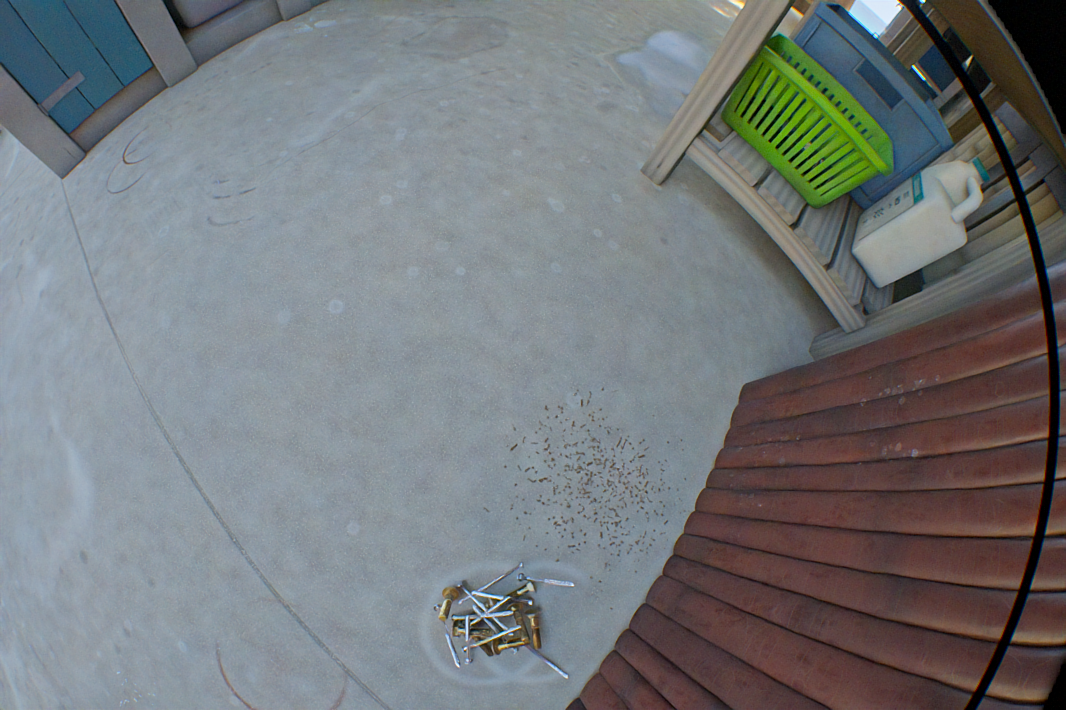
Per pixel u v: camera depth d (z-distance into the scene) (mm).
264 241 518
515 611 405
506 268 515
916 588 113
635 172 569
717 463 445
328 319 493
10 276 511
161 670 380
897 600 124
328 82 607
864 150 255
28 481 425
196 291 500
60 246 523
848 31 209
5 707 306
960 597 75
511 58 637
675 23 758
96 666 368
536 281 512
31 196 562
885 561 151
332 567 427
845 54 248
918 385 178
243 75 622
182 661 386
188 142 573
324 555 430
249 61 637
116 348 478
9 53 235
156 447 449
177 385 469
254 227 524
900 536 148
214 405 464
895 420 195
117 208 539
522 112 592
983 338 109
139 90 574
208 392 468
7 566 386
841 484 231
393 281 506
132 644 384
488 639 386
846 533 201
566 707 391
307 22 677
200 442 453
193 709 370
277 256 513
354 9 691
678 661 293
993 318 98
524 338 493
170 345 481
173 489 438
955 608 75
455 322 495
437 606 415
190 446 452
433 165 554
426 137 569
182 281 503
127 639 385
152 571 412
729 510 370
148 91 595
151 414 459
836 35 235
